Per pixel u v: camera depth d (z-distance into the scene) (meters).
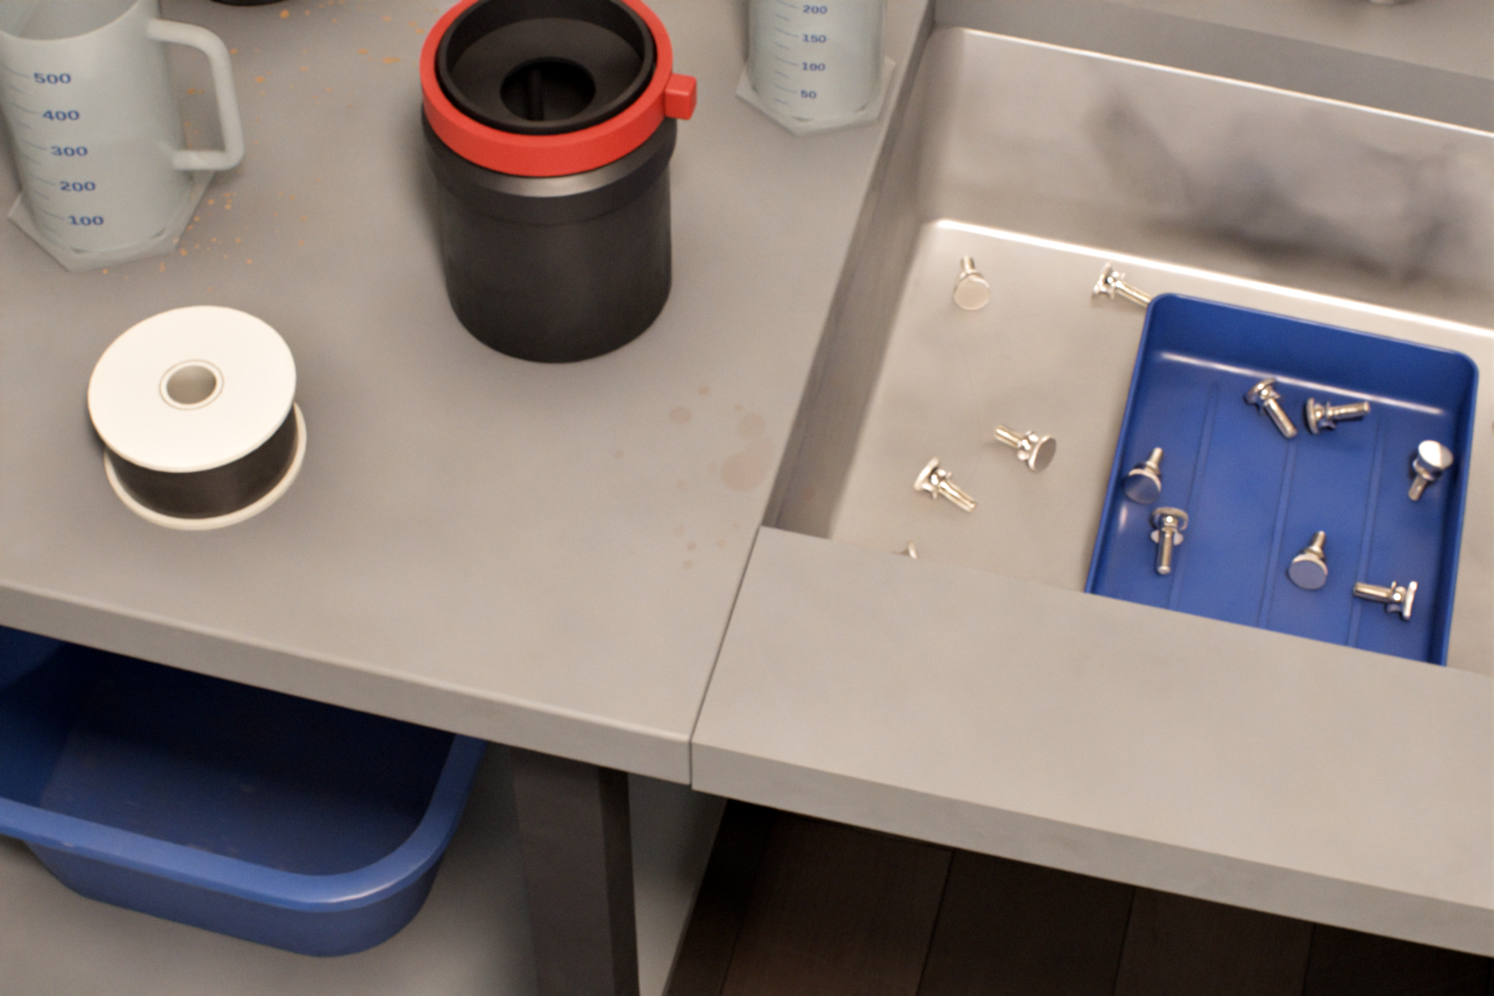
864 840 2.105
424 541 1.150
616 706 1.100
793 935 2.054
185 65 1.329
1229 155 1.415
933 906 2.069
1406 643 1.331
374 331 1.222
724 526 1.155
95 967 1.786
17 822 1.680
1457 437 1.404
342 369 1.208
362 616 1.127
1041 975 2.032
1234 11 1.354
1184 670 1.110
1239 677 1.108
